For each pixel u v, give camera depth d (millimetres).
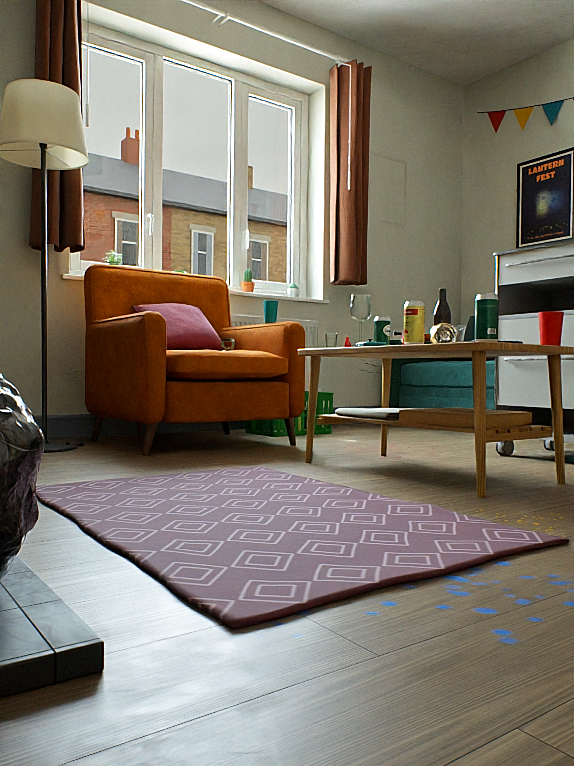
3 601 851
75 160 2933
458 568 1115
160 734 603
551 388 2045
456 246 5109
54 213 3054
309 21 4206
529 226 4626
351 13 4107
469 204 5078
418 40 4429
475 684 708
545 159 4524
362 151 4249
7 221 3149
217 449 2875
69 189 3113
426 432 3852
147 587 1016
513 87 4752
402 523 1450
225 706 655
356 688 696
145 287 3286
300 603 924
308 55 4216
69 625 773
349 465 2411
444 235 5024
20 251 3186
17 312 3182
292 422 3045
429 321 4938
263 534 1337
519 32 4312
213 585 998
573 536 1372
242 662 756
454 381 4030
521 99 4696
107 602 948
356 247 4202
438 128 4964
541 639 831
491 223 4908
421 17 4144
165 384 2624
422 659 769
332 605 946
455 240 5101
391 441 3305
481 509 1637
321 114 4330
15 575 960
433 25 4237
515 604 958
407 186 4775
